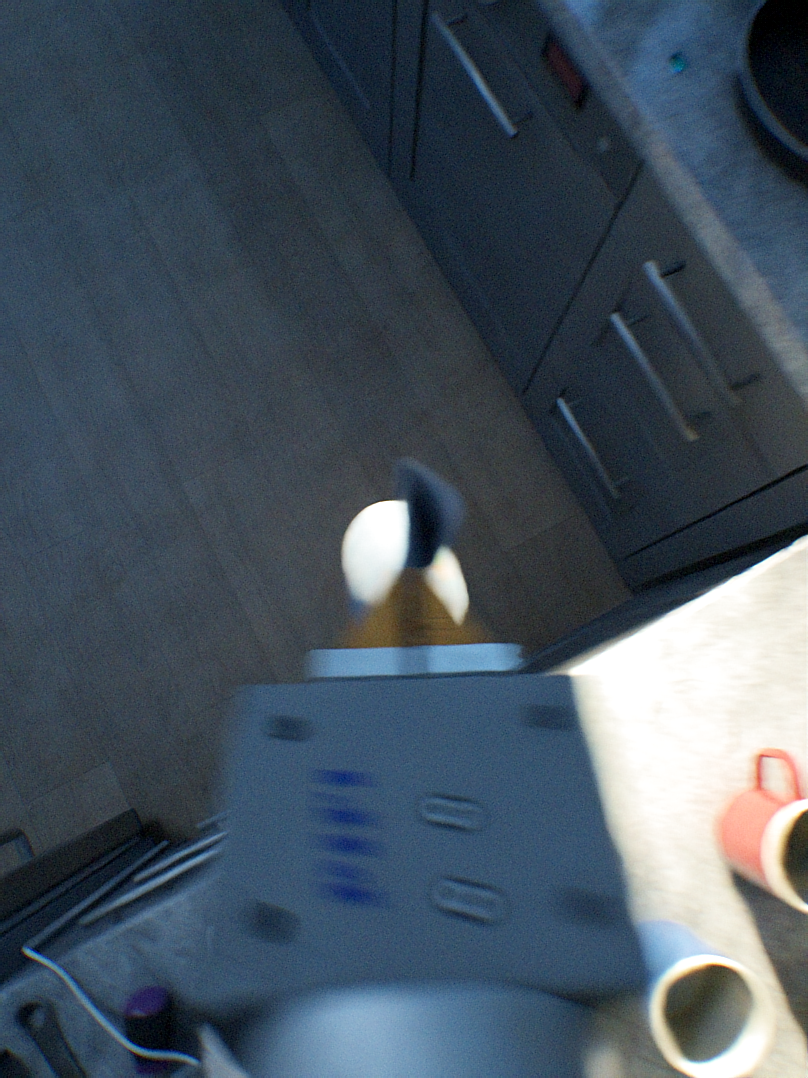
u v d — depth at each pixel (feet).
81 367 5.219
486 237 4.206
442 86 3.802
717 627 2.047
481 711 0.535
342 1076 0.345
